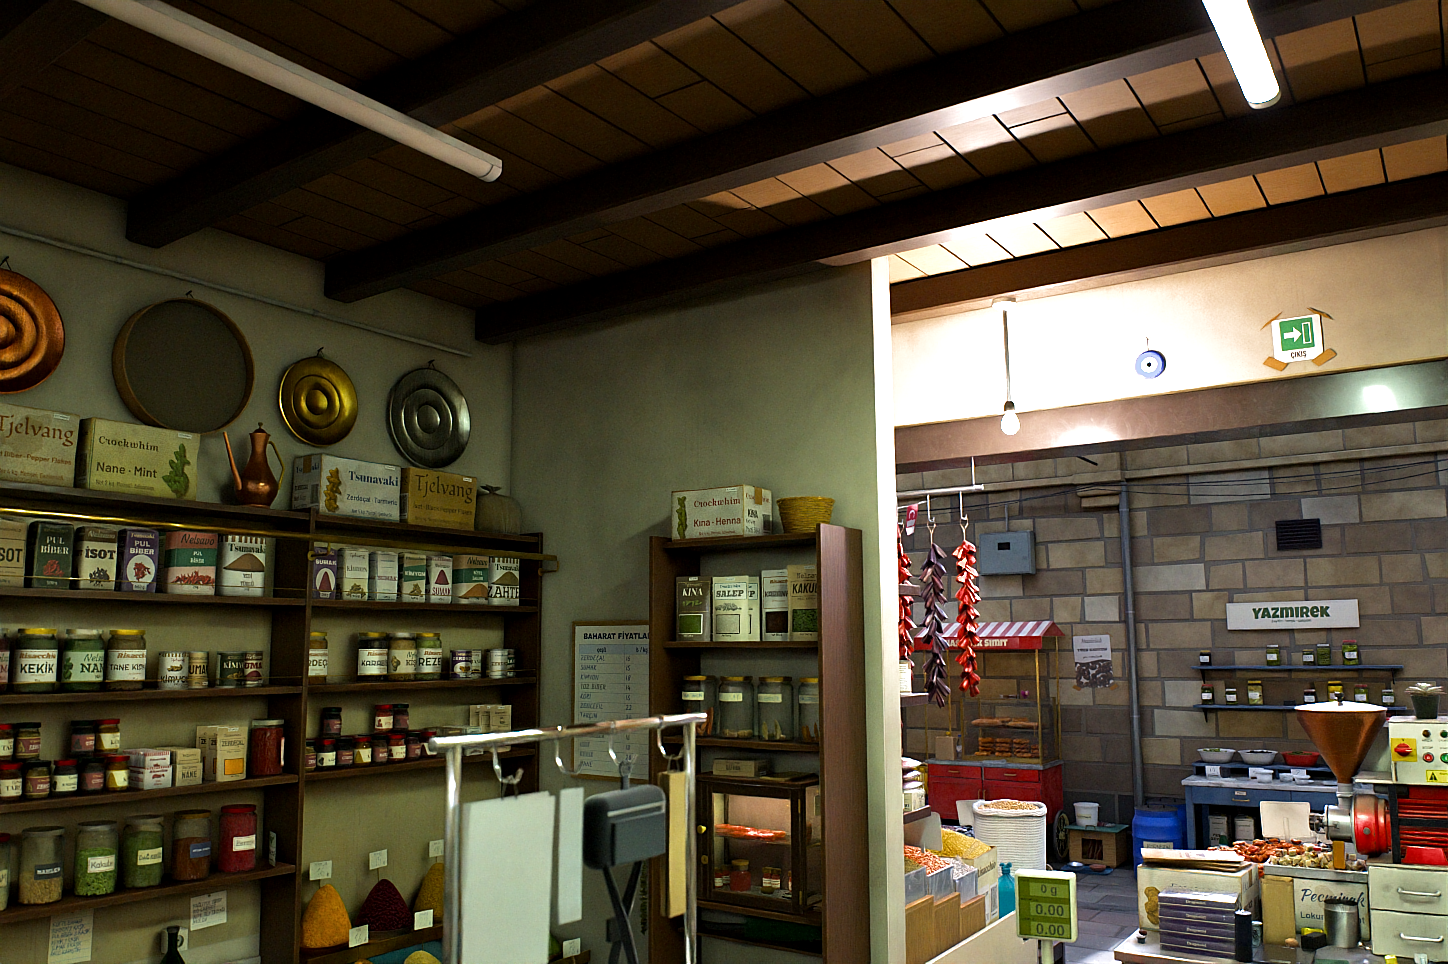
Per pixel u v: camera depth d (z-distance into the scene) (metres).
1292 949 3.401
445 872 1.497
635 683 4.002
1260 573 8.855
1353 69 2.551
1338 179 3.186
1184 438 4.092
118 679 2.990
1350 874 3.571
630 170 3.048
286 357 3.709
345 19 2.338
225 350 3.488
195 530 3.069
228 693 3.215
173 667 3.115
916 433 4.632
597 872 4.018
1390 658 8.231
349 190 3.250
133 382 3.226
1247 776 8.525
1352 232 3.263
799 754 3.587
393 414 4.048
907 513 10.142
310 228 3.543
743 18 2.360
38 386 3.024
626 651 4.045
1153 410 4.071
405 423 4.103
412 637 4.036
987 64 2.445
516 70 2.323
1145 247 3.619
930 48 2.493
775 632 3.556
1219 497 9.114
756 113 2.812
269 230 3.554
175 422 3.327
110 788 2.938
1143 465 9.510
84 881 2.860
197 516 3.383
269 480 3.442
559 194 3.204
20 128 2.792
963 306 4.023
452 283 4.117
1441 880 3.271
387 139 2.637
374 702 3.869
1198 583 9.130
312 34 2.394
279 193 2.945
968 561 4.552
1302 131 2.704
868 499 3.555
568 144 2.967
